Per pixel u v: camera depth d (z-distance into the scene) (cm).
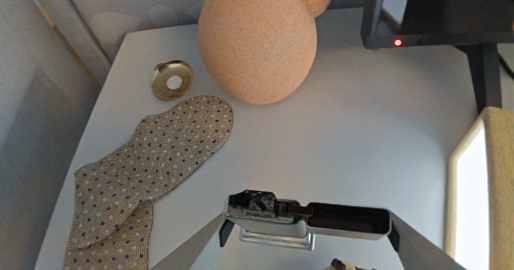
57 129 45.4
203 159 29.4
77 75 51.7
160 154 29.4
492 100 25.8
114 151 31.6
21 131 38.5
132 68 39.5
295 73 27.3
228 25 24.1
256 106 32.8
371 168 26.8
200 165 29.5
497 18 23.3
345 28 38.1
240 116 32.3
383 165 26.8
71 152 48.1
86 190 27.1
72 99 49.7
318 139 29.3
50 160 42.9
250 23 23.6
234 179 28.1
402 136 28.1
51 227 27.8
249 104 33.1
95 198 26.6
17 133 37.9
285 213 14.1
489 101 25.8
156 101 35.4
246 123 31.6
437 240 22.5
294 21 24.6
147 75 38.3
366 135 28.8
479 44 25.9
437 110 29.2
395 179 25.9
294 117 31.2
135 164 30.2
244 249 24.3
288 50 25.2
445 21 24.1
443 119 28.5
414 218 23.8
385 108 30.2
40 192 39.9
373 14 24.2
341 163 27.5
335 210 15.9
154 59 39.9
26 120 39.7
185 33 42.3
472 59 27.4
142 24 46.4
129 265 24.4
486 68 25.7
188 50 39.9
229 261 24.0
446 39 25.8
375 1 23.2
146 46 41.9
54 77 45.5
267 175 27.8
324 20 39.6
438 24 24.4
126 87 37.6
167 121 32.4
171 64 30.8
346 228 16.1
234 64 25.6
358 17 39.0
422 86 31.2
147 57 40.4
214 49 25.7
